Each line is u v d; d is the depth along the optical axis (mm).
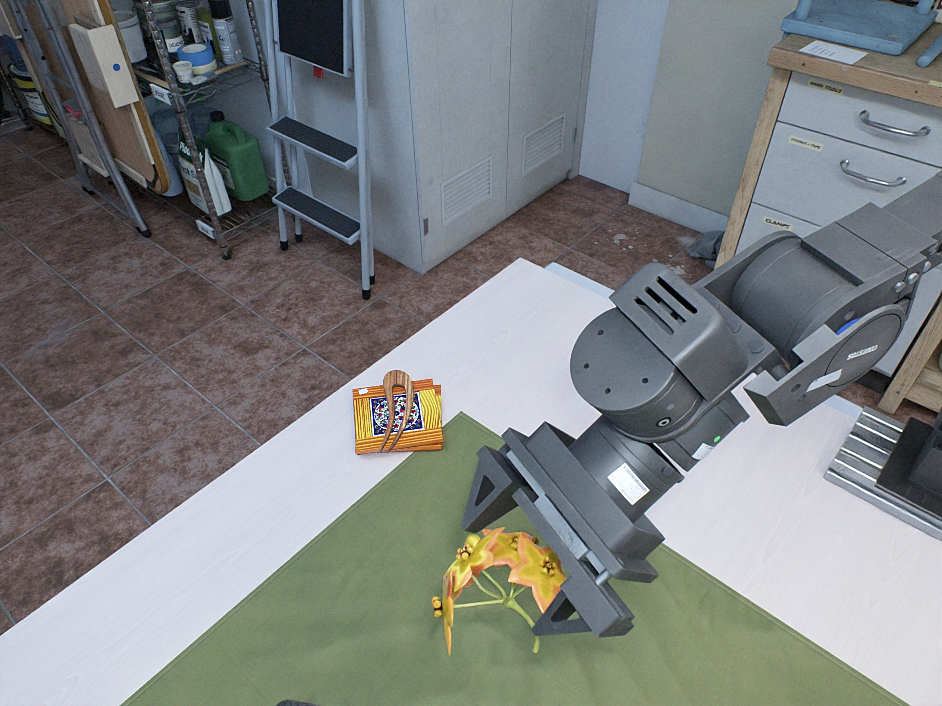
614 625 343
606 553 350
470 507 427
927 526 789
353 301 2273
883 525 804
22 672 689
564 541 366
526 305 1109
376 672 685
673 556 776
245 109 2570
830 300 339
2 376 2028
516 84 2265
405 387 941
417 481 856
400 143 2074
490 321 1081
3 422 1896
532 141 2495
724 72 2195
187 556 783
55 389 1988
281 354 2088
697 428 364
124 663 695
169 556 783
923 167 1515
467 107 2123
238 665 692
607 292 1137
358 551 785
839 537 793
